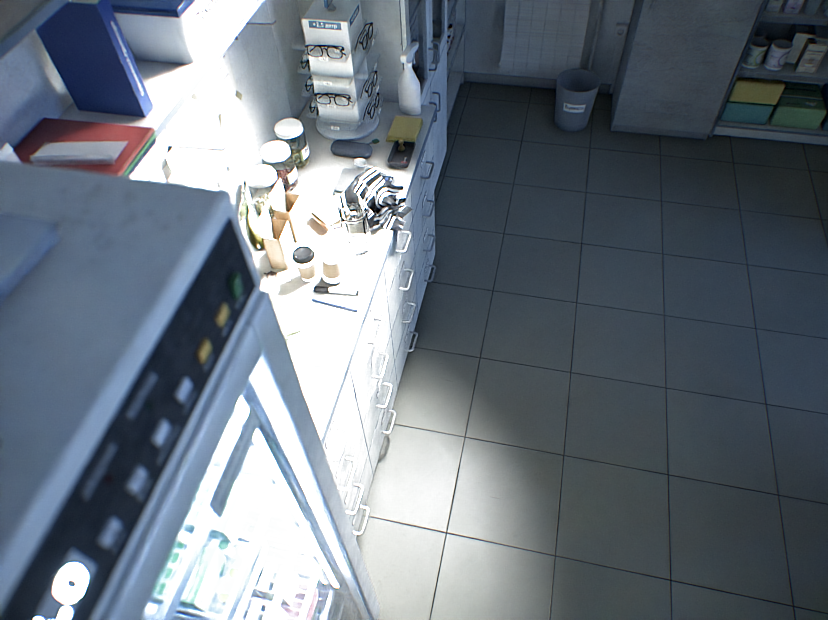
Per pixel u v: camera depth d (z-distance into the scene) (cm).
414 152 222.7
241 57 189.5
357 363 184.5
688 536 224.1
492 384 266.5
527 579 217.3
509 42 372.1
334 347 171.3
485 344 279.5
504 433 252.1
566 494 235.5
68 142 112.9
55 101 121.0
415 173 219.1
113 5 122.6
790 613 207.3
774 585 212.9
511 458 245.3
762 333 277.2
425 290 300.5
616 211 328.9
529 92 399.5
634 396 260.2
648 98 347.9
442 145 338.7
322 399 161.3
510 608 211.7
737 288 293.5
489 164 356.8
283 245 183.4
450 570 220.1
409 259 240.9
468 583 217.2
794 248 307.7
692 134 362.3
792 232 314.4
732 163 348.9
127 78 114.2
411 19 241.6
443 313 291.4
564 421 254.3
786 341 274.1
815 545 220.4
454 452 247.9
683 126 356.5
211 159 181.4
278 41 212.3
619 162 353.3
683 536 224.2
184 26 126.0
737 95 343.8
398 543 226.7
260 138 210.5
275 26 208.3
